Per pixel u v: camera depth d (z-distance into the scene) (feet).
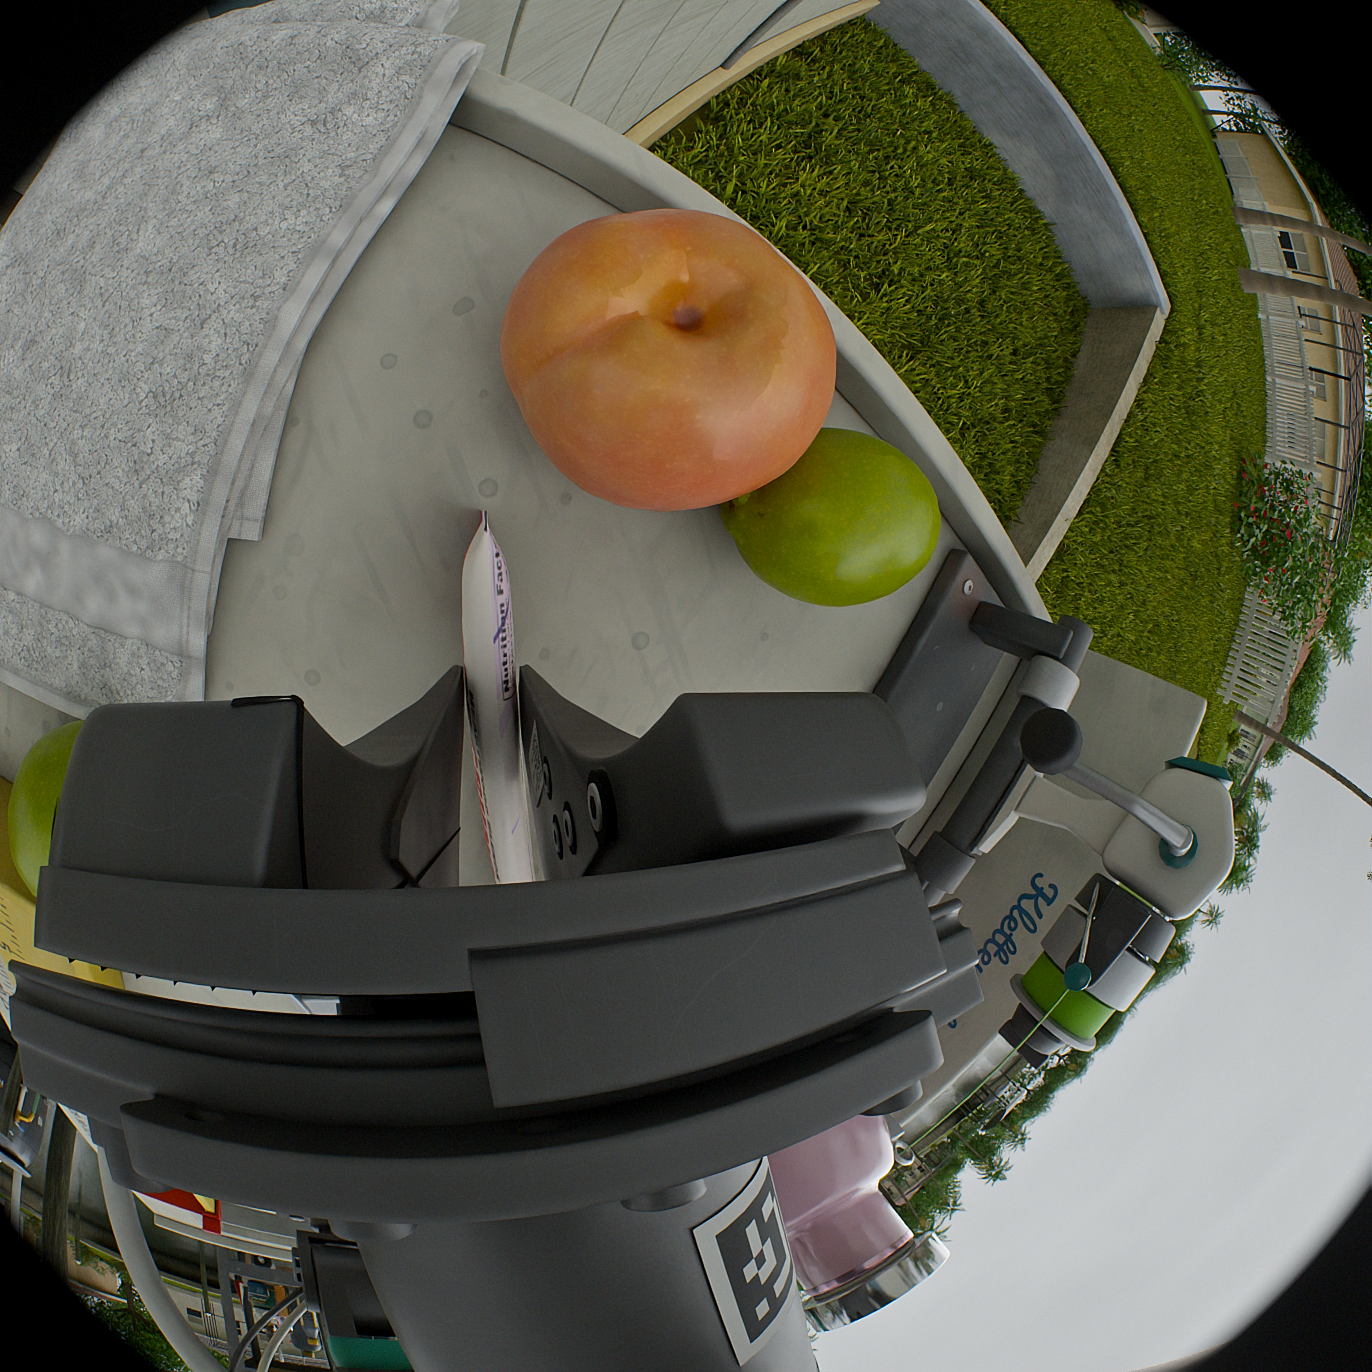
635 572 0.531
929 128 2.765
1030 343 4.594
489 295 0.353
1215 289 4.333
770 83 2.235
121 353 0.171
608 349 0.240
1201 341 4.388
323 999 0.508
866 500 0.384
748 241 0.226
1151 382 4.324
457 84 0.166
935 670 0.744
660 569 0.541
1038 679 0.605
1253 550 7.842
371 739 0.227
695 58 1.369
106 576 0.249
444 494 0.420
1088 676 0.783
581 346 0.245
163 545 0.272
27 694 0.228
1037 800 0.573
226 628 0.367
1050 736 0.392
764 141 2.558
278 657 0.403
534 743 0.340
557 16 0.409
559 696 0.342
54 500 0.182
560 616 0.517
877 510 0.387
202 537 0.293
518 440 0.428
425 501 0.415
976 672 0.800
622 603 0.539
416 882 0.186
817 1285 0.223
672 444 0.275
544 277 0.225
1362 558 35.169
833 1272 0.226
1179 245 3.231
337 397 0.338
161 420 0.226
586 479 0.329
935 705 0.779
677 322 0.261
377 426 0.367
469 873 0.589
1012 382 4.732
